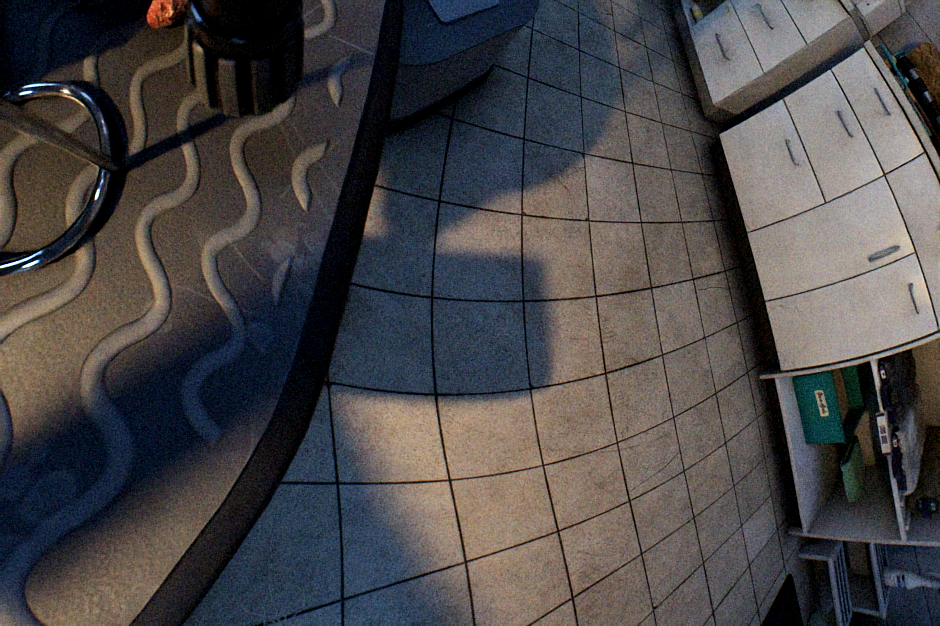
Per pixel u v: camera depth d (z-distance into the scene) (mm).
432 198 565
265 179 63
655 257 869
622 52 1424
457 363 369
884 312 603
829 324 701
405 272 431
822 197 944
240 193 52
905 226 701
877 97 945
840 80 1074
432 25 500
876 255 722
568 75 1103
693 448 439
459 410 294
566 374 478
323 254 67
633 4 1771
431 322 398
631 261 806
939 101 954
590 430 391
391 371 276
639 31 1643
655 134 1245
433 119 674
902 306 574
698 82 1729
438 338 384
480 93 813
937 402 394
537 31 1119
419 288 429
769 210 1062
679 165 1230
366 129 109
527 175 769
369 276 376
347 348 251
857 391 649
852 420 523
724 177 1335
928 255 602
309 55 101
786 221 996
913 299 547
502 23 625
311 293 54
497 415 327
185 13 53
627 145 1100
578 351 536
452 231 552
